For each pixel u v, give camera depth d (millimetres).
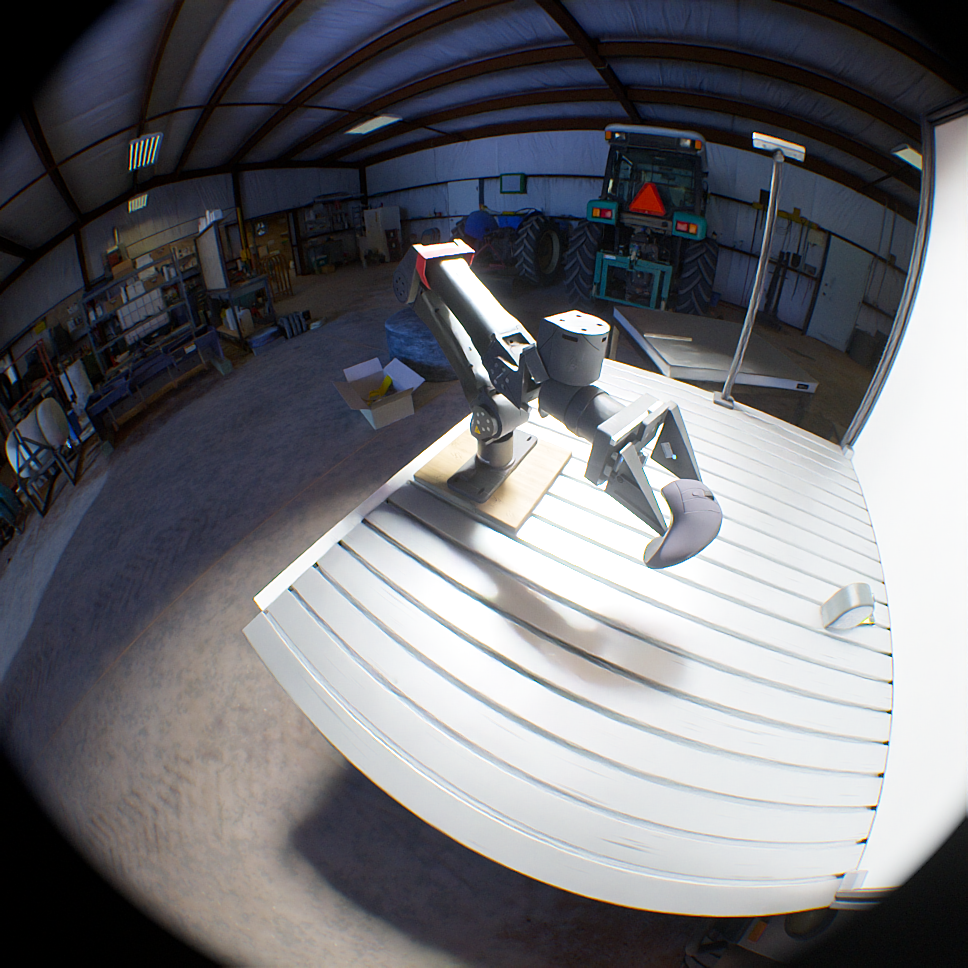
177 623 942
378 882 358
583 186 5901
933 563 211
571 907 309
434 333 511
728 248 4926
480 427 504
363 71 2591
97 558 1030
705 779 202
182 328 3328
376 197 8754
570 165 5727
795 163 3104
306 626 357
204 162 3838
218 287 3257
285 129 3942
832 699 224
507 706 301
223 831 316
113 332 4035
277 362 3121
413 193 8061
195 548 1289
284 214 10488
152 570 1113
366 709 285
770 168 3566
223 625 1009
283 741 707
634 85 2947
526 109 4531
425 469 576
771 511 503
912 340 357
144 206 3080
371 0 1066
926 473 287
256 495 1631
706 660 324
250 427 2166
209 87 1476
